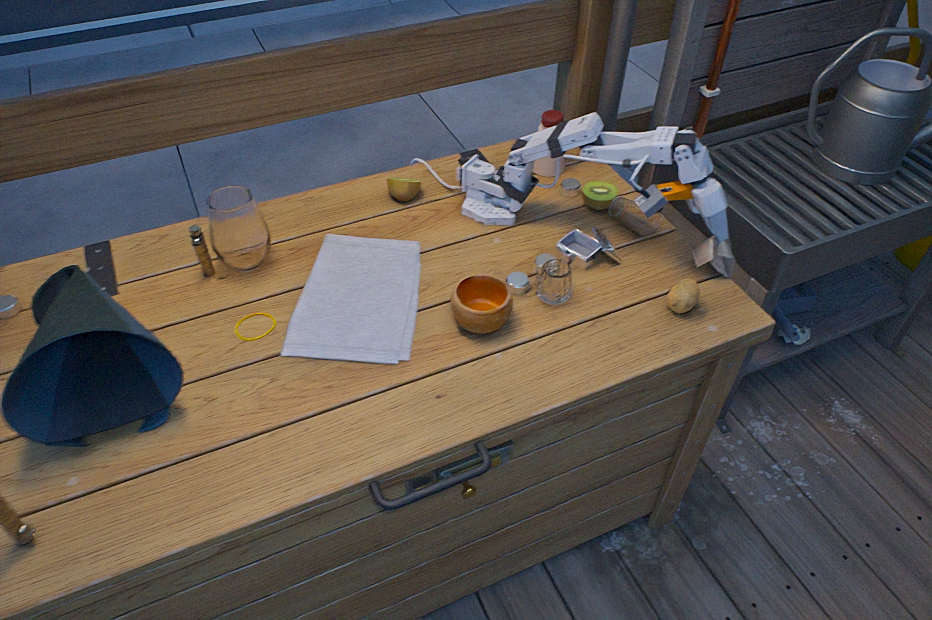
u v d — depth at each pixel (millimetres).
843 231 1296
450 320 1021
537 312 1034
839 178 1445
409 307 1033
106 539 781
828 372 1734
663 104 1442
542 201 1225
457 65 1280
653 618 1312
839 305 1689
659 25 1414
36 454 858
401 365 961
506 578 1364
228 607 956
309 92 1193
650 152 989
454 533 1099
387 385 936
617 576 1368
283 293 1067
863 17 1524
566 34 1335
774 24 1426
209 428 886
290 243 1141
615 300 1052
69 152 1092
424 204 1218
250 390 929
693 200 1028
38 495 819
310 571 986
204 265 1069
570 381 943
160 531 788
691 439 1210
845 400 1674
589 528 1325
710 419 1188
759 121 1569
